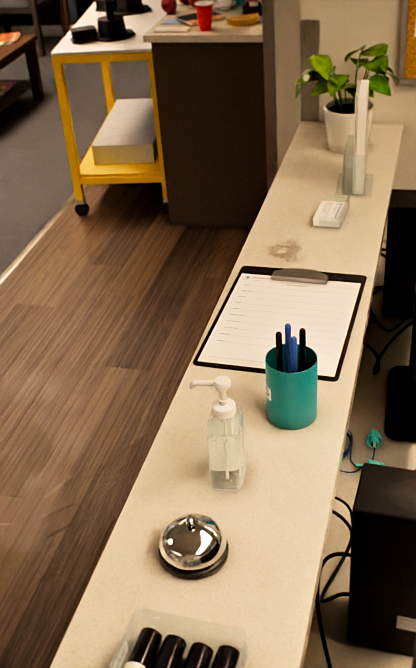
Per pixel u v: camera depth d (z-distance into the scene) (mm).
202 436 1196
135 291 3649
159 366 3183
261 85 3643
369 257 1579
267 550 1017
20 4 6556
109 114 4568
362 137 1723
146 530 1057
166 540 991
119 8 4326
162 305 3539
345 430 1196
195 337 3325
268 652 901
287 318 1422
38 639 2218
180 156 3931
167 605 961
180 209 4092
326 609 1338
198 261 3826
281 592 964
